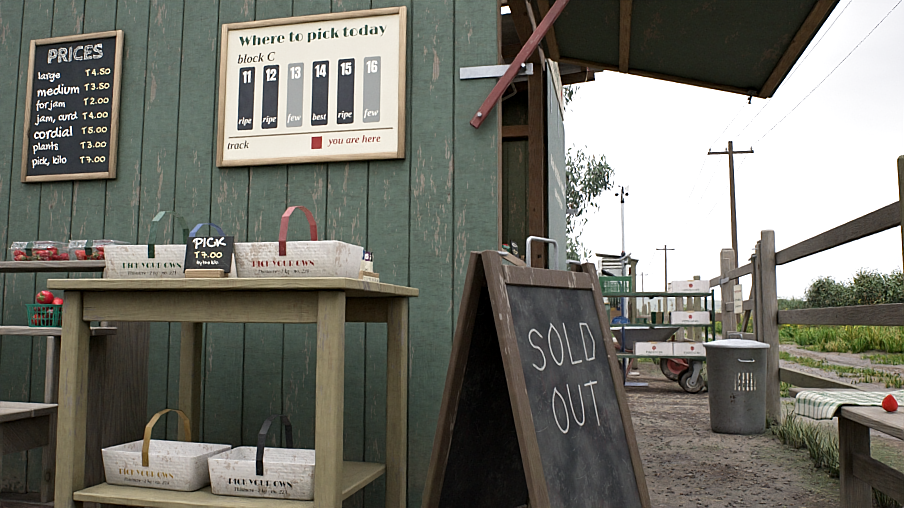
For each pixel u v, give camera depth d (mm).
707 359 4362
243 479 1636
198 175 2463
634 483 1703
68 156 2575
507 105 5358
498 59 2285
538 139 3717
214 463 1649
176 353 2420
